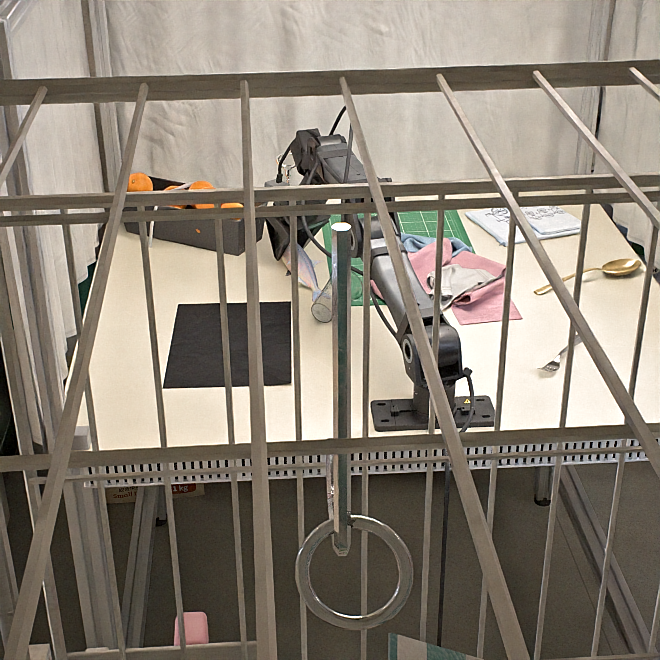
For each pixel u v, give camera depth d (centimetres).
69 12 213.9
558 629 255.9
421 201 25.8
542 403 176.9
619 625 229.8
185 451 17.2
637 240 228.8
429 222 239.1
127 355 191.3
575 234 233.4
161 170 249.9
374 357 189.9
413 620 258.8
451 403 170.6
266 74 33.7
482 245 229.1
